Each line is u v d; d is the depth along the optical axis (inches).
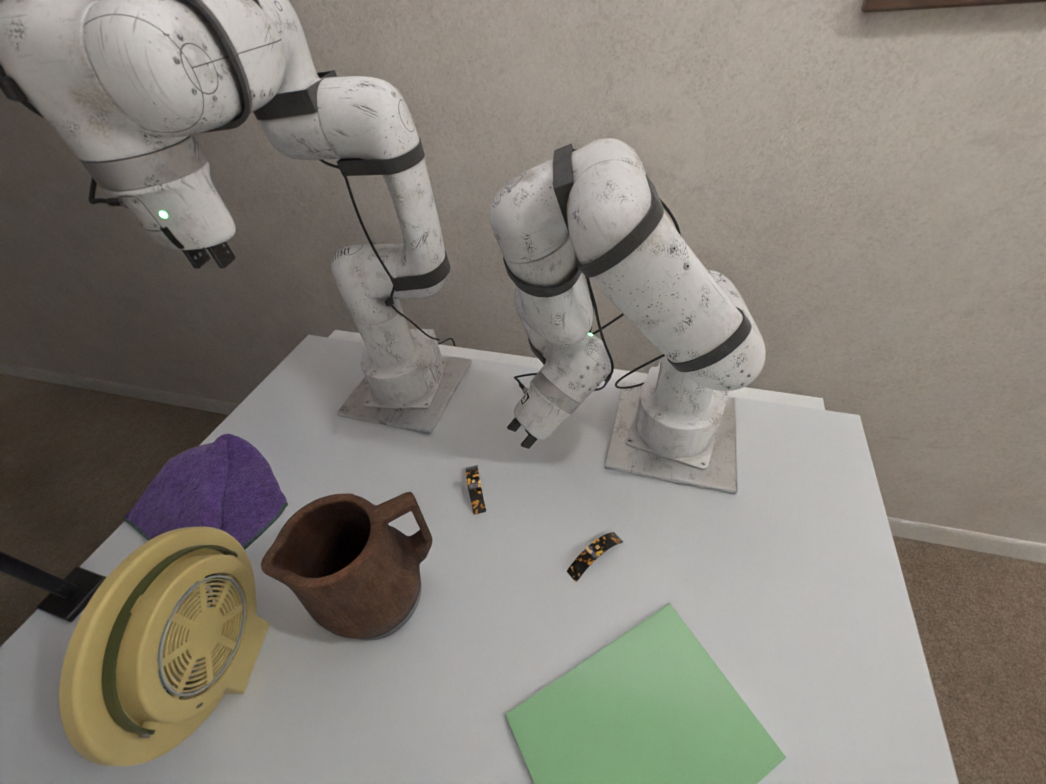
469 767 17.87
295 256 48.83
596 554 22.54
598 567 23.05
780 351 41.53
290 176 41.63
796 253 34.74
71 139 11.90
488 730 18.66
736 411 29.53
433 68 32.00
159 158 12.68
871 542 22.84
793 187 31.52
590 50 28.88
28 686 21.22
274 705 19.89
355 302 26.11
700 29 26.77
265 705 19.92
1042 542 50.78
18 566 21.36
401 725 19.01
